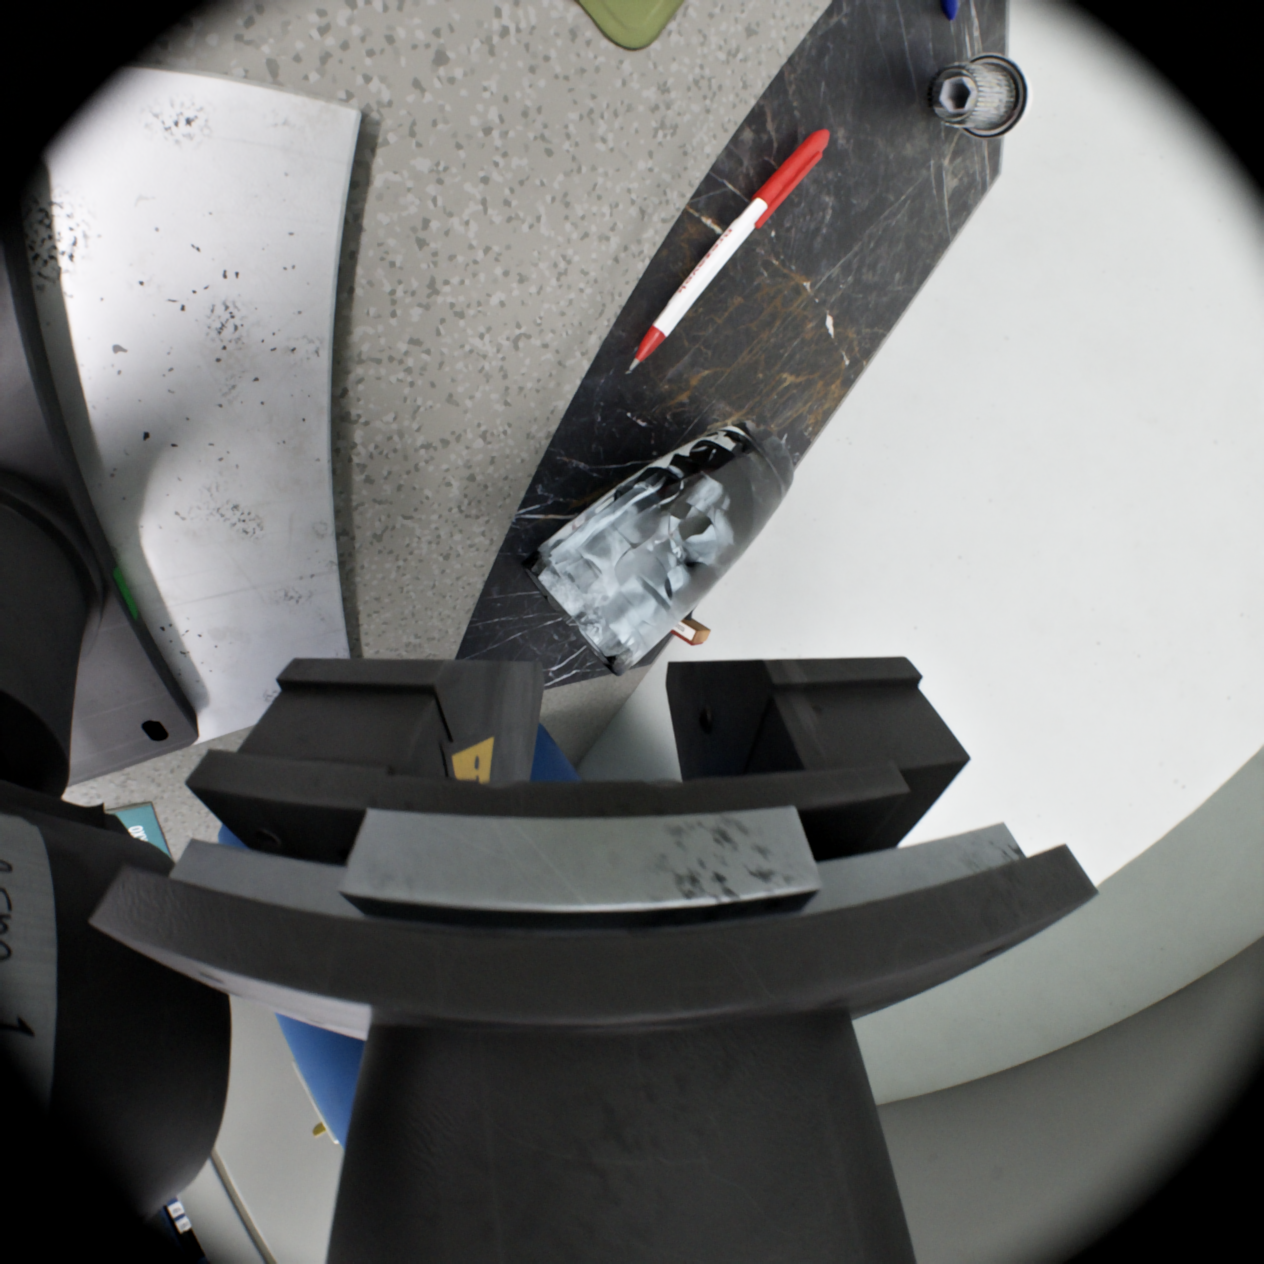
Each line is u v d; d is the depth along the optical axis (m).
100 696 0.084
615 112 0.086
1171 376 0.175
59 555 0.055
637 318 0.154
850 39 0.087
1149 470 0.199
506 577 0.219
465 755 0.060
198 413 0.074
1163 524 0.198
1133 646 0.220
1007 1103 0.223
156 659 0.096
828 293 0.210
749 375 0.226
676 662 0.128
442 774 0.052
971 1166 0.192
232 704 0.136
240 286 0.063
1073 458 0.235
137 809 0.129
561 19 0.058
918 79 0.112
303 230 0.064
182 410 0.071
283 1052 0.322
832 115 0.116
